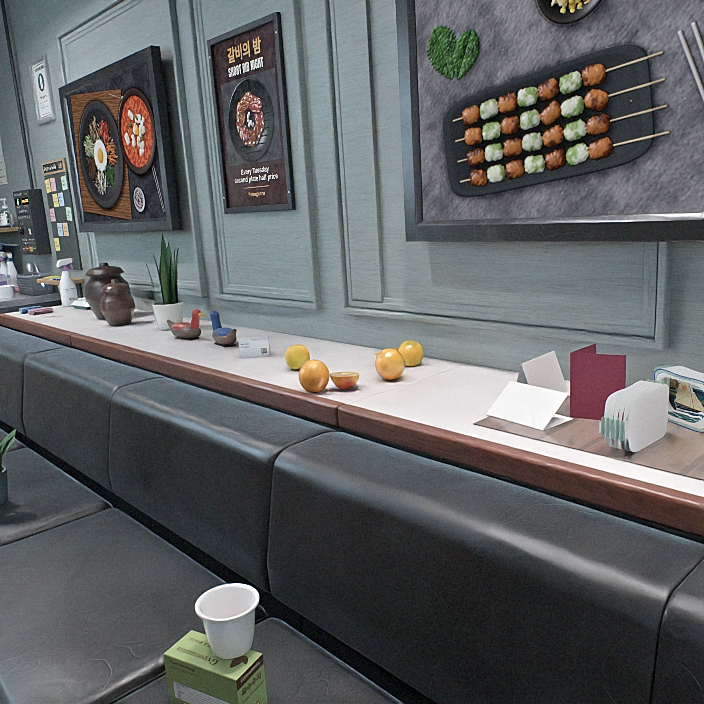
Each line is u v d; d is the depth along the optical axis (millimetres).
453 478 1261
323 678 1283
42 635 1471
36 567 1753
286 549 1438
